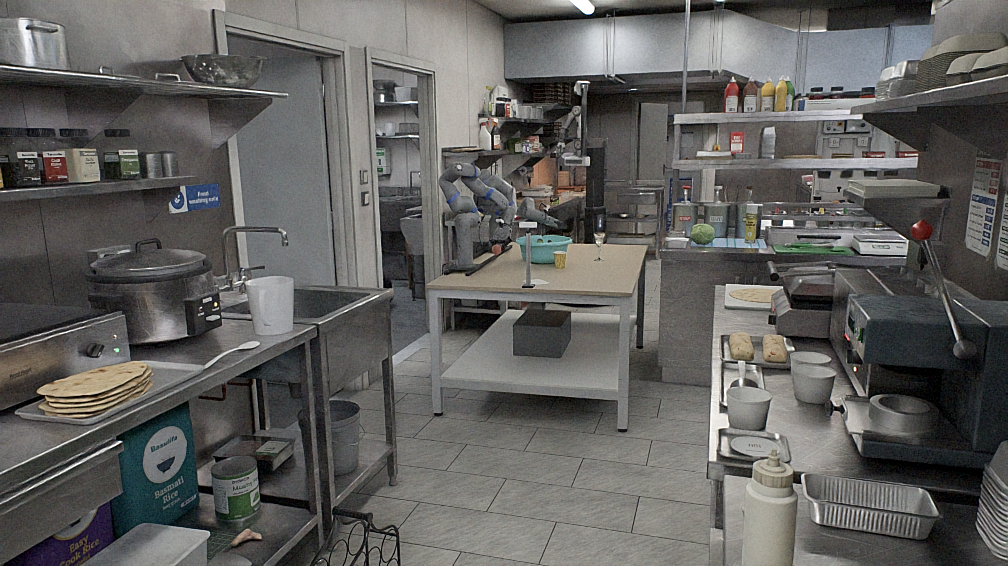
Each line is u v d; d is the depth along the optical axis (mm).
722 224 4639
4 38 1909
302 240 4239
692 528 2814
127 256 2203
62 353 1810
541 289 3656
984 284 1995
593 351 4331
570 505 2997
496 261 4490
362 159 4266
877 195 2440
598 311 6287
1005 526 1067
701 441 3604
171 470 2517
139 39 2619
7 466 1425
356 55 4142
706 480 3200
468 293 3770
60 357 1806
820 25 7753
